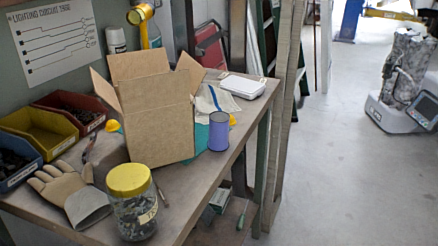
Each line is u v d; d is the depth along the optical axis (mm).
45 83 974
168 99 710
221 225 1439
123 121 693
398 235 1699
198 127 942
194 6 1823
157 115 718
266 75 2563
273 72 3174
